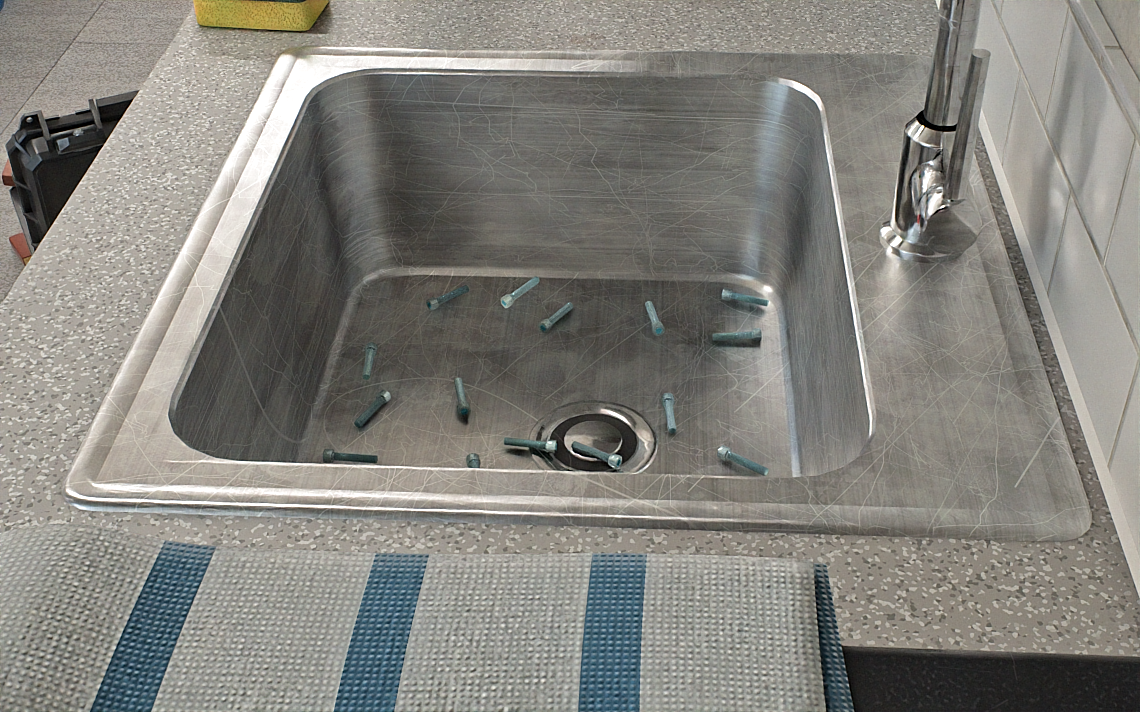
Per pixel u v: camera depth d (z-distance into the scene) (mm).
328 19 1155
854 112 1017
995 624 640
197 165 971
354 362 1076
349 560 293
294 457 982
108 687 265
